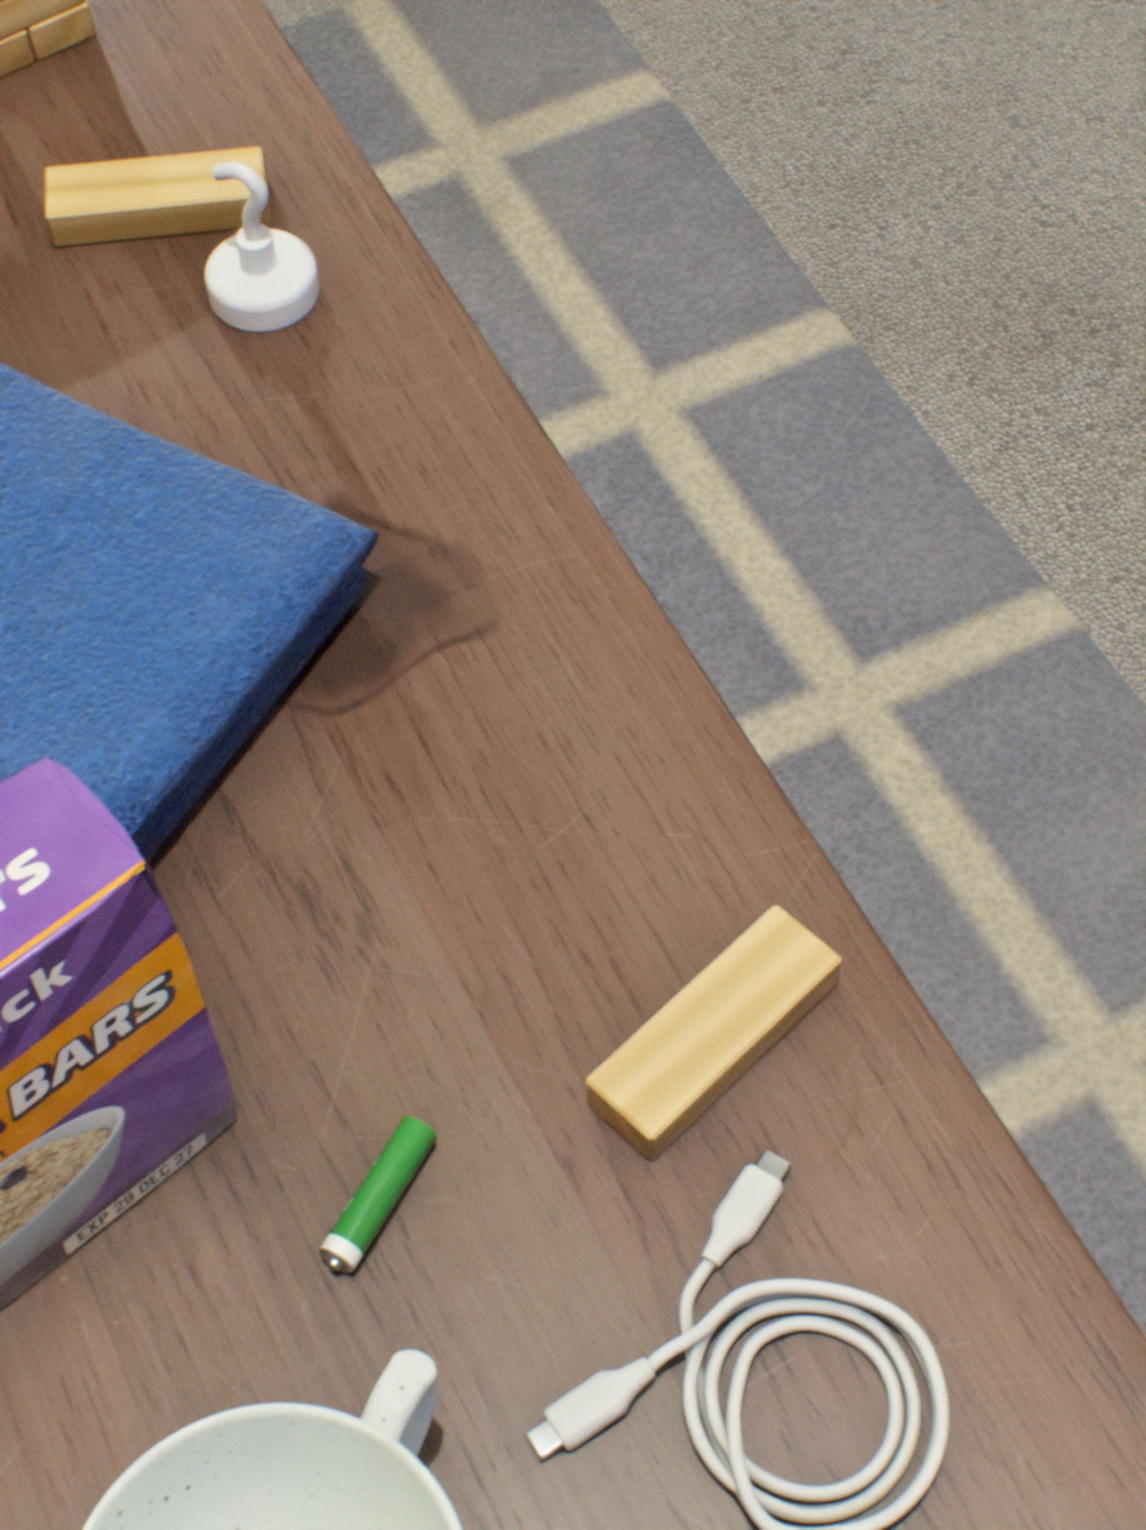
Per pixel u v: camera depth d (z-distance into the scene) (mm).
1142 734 1228
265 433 786
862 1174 637
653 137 1480
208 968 676
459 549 757
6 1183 581
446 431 784
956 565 1291
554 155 1473
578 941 678
